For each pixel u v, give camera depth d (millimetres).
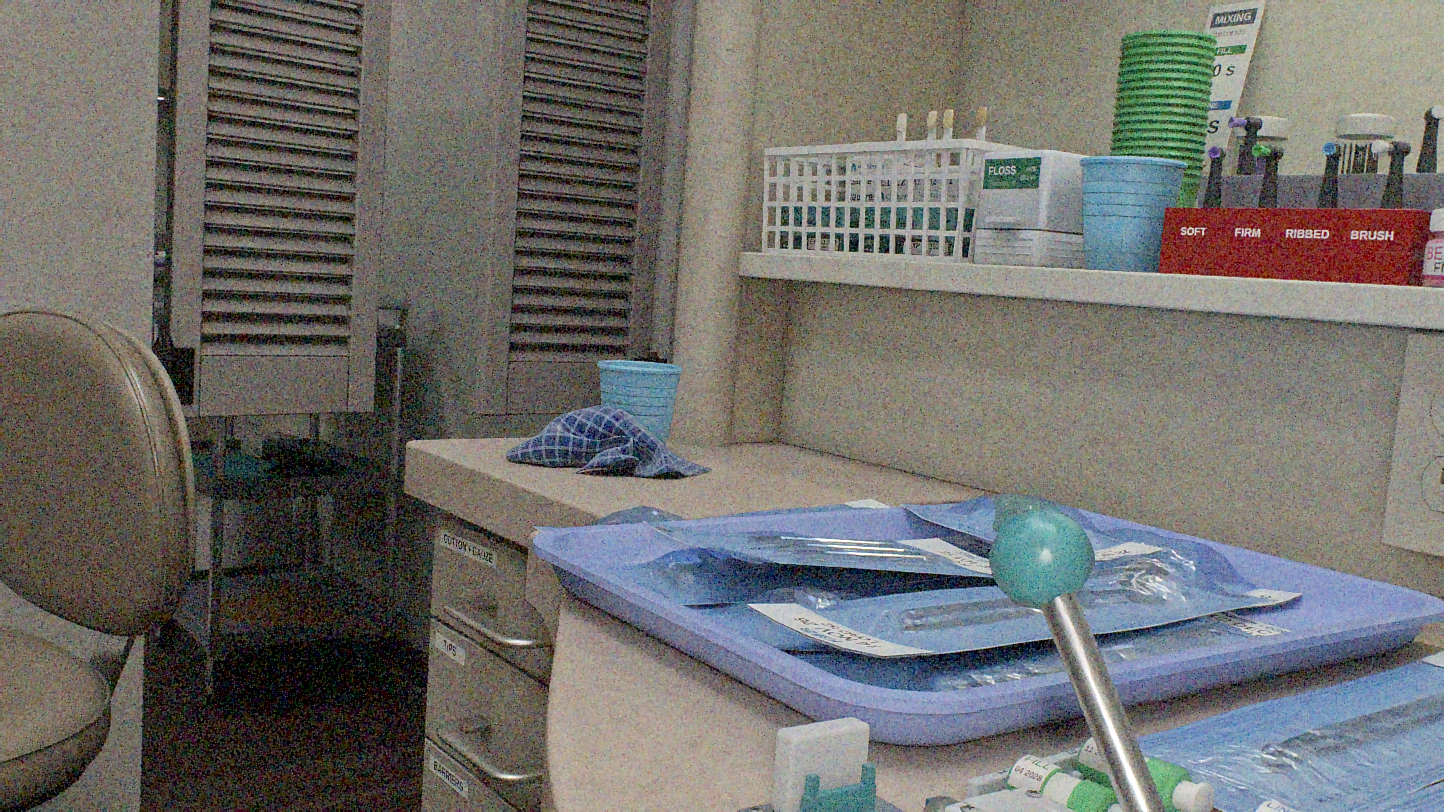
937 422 978
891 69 1153
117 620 1203
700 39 1038
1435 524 665
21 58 1542
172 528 1131
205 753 2532
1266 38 960
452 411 2821
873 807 335
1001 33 1164
